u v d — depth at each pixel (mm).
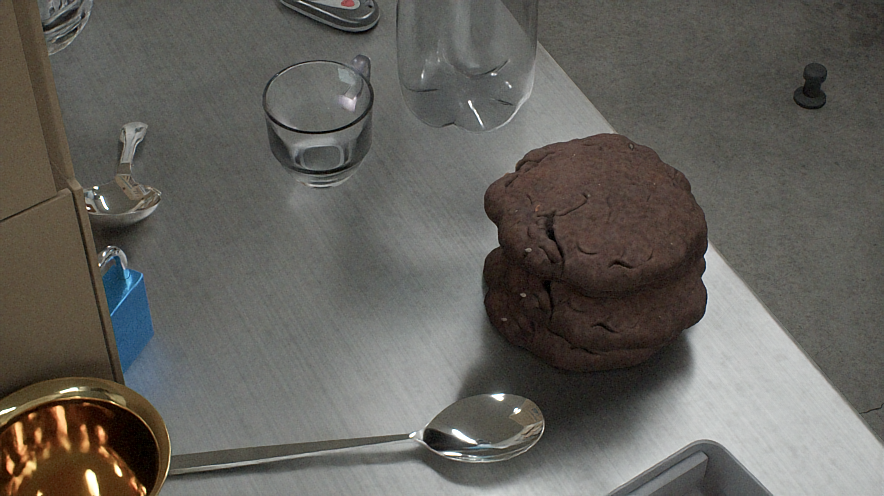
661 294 843
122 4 1073
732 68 2422
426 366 862
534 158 845
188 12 1067
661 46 2456
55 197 664
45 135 668
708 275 909
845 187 2249
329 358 866
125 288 836
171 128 990
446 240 926
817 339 2058
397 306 891
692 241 819
